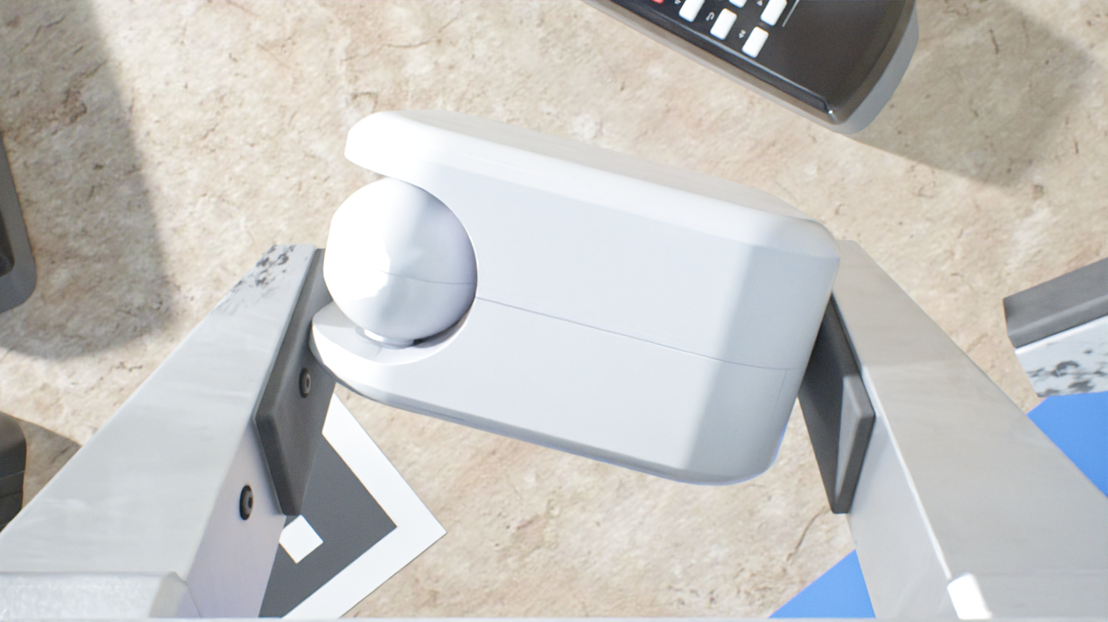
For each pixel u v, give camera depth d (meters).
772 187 0.275
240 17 0.280
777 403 0.104
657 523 0.282
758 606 0.282
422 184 0.098
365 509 0.286
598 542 0.283
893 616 0.092
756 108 0.274
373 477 0.285
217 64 0.281
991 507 0.085
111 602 0.075
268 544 0.102
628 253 0.098
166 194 0.284
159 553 0.082
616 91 0.276
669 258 0.098
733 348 0.099
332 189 0.282
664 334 0.099
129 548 0.083
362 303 0.103
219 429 0.095
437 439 0.284
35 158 0.285
